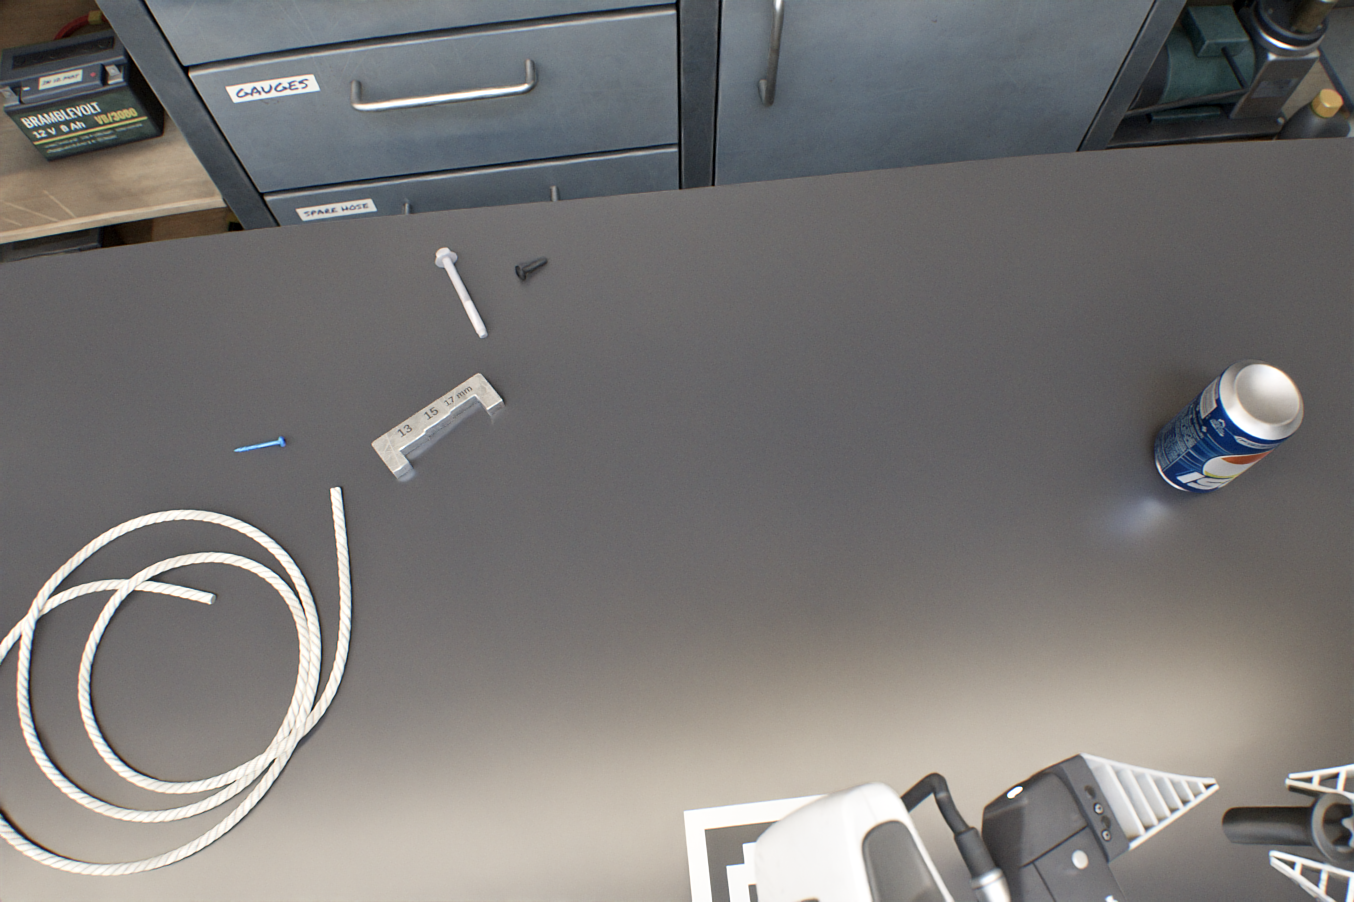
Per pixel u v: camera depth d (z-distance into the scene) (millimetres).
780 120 1112
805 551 703
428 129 1040
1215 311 788
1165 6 1026
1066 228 821
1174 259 809
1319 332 781
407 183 1113
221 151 1018
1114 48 1080
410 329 778
